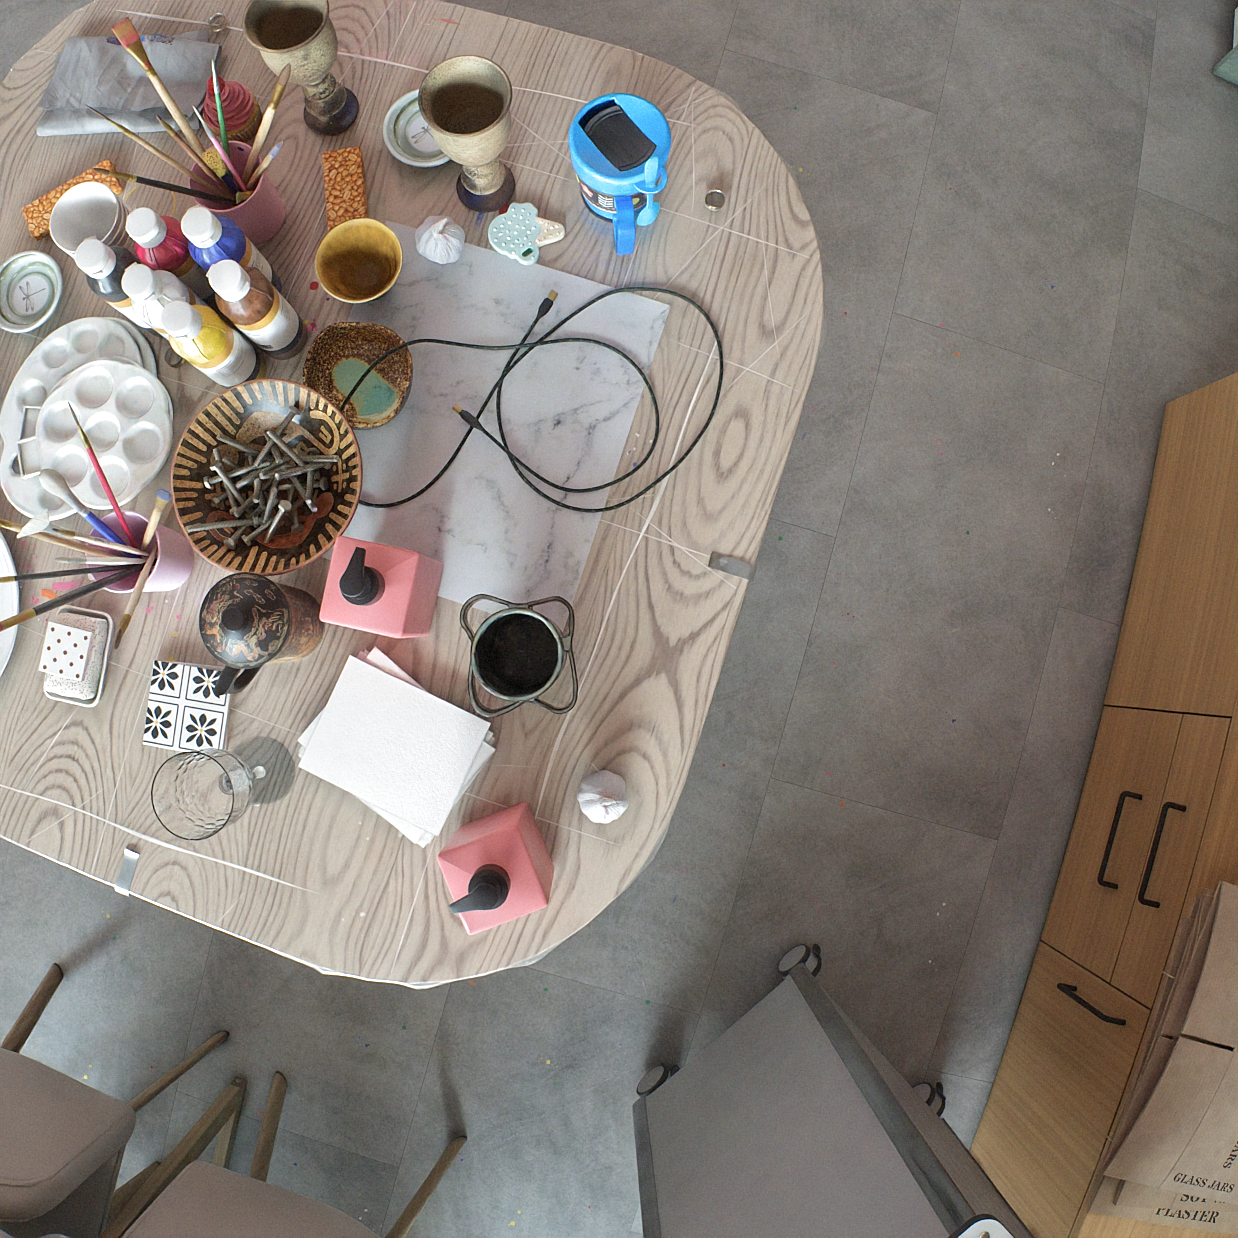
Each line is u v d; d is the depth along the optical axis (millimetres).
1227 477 1422
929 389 1683
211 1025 1599
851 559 1661
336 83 882
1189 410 1588
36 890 1611
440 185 927
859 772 1637
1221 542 1399
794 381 916
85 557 741
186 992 1602
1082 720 1646
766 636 1651
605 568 904
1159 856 1340
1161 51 1737
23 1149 974
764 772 1636
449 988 1608
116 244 812
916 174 1710
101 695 883
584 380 914
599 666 897
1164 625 1509
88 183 796
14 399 892
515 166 929
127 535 830
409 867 884
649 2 1730
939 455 1675
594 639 899
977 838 1631
